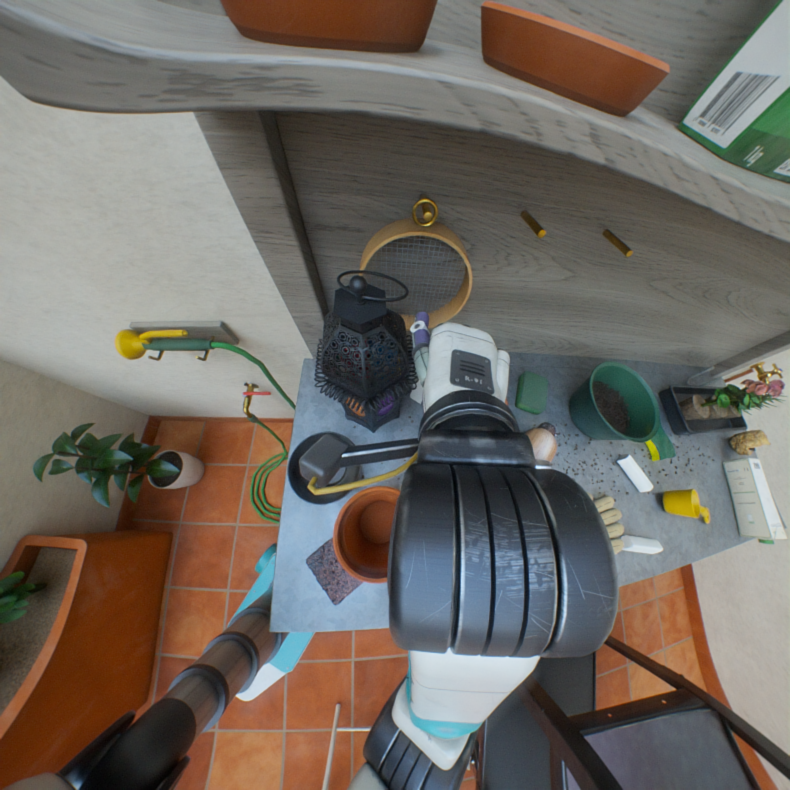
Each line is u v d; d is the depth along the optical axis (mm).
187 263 366
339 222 289
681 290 388
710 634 986
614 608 54
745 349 580
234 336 557
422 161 230
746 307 413
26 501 622
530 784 661
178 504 1079
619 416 527
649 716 444
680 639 1054
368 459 138
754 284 352
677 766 418
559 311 457
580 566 59
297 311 391
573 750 385
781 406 828
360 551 345
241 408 1080
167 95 79
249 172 202
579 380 598
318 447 128
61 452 566
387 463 462
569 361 619
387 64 80
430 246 326
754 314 432
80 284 370
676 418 563
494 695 95
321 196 259
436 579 61
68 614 550
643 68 83
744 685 853
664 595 1152
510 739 720
